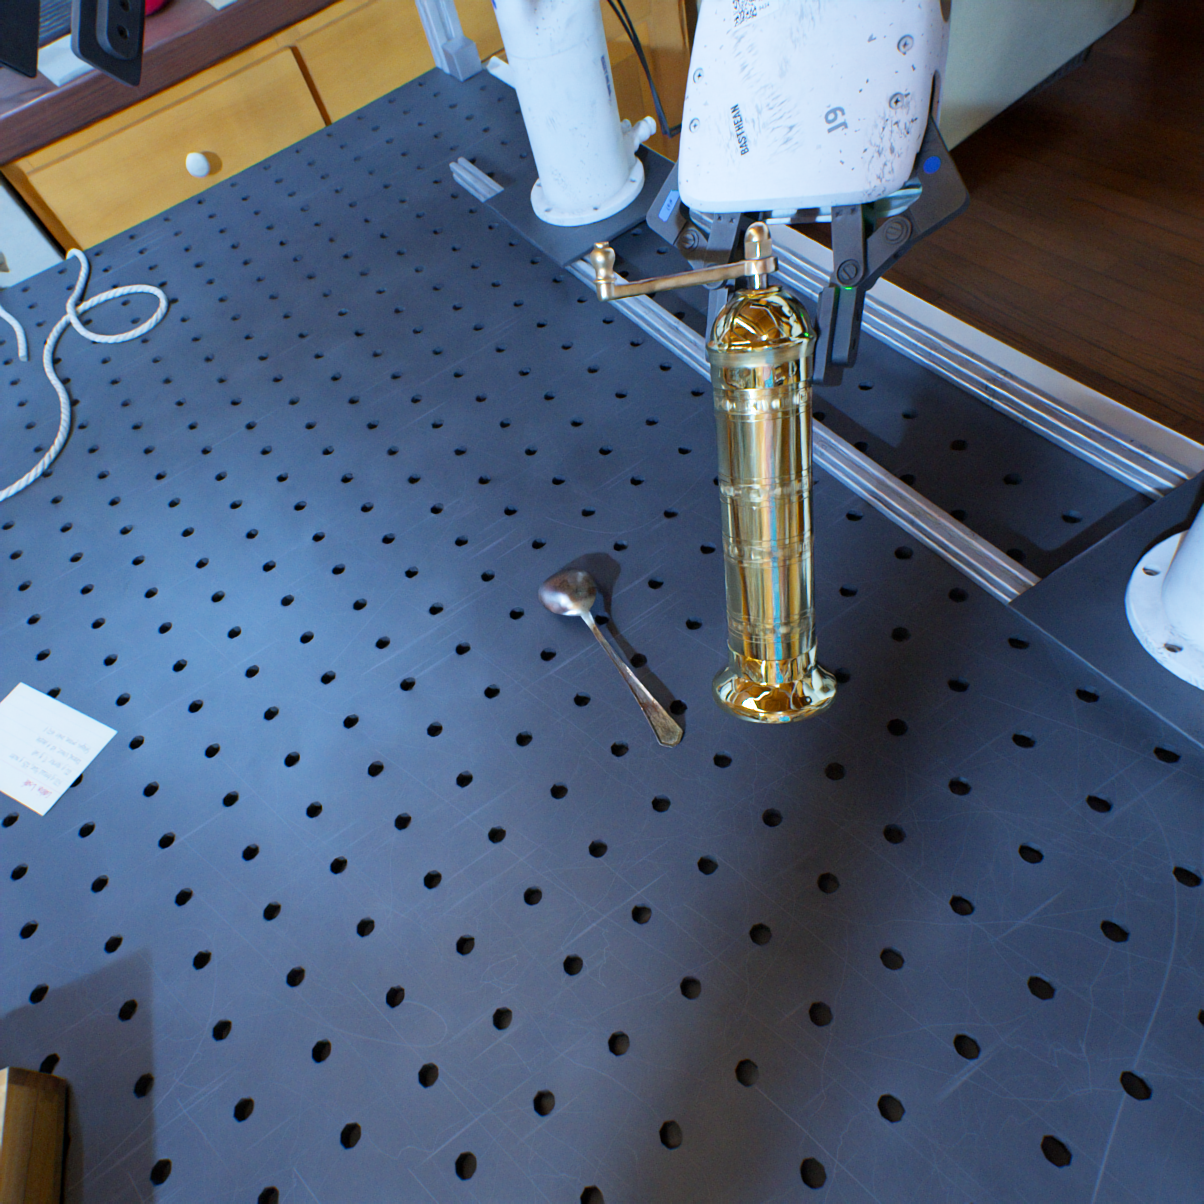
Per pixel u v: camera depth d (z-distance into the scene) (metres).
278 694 0.708
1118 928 0.494
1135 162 2.080
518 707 0.648
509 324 0.922
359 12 1.441
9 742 0.743
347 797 0.638
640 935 0.535
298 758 0.681
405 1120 0.509
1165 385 1.704
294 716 0.692
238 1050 0.554
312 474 0.856
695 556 0.691
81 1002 0.597
